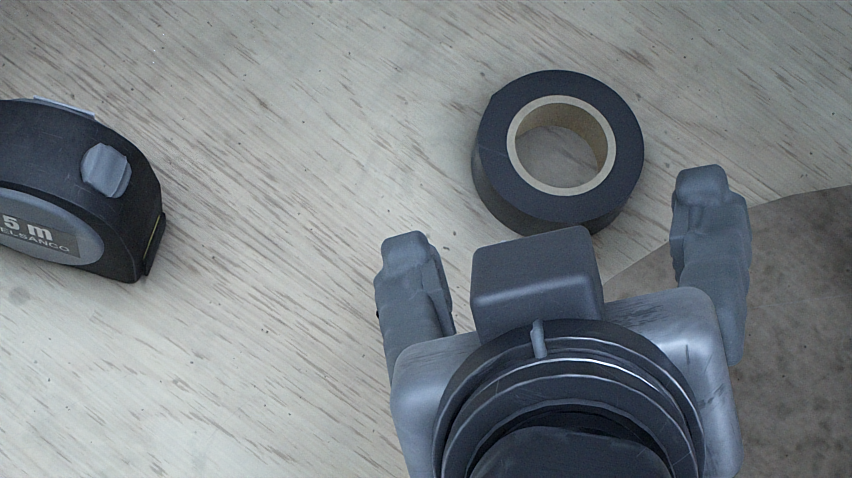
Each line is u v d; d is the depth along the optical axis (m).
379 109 0.681
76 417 0.644
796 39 0.698
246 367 0.652
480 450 0.442
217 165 0.672
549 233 0.474
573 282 0.446
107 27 0.685
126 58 0.682
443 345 0.483
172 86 0.680
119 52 0.682
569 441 0.422
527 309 0.451
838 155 0.685
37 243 0.633
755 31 0.698
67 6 0.686
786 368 0.612
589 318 0.450
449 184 0.674
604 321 0.451
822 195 0.630
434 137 0.679
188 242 0.663
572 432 0.424
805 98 0.691
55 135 0.599
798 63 0.695
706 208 0.553
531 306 0.450
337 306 0.660
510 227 0.669
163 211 0.666
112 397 0.647
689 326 0.452
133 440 0.643
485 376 0.450
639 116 0.686
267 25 0.688
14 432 0.641
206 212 0.667
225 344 0.654
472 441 0.441
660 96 0.688
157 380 0.649
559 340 0.442
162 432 0.644
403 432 0.473
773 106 0.690
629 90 0.688
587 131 0.675
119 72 0.680
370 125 0.679
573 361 0.436
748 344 0.614
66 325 0.653
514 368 0.443
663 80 0.690
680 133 0.685
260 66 0.683
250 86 0.681
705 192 0.554
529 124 0.676
